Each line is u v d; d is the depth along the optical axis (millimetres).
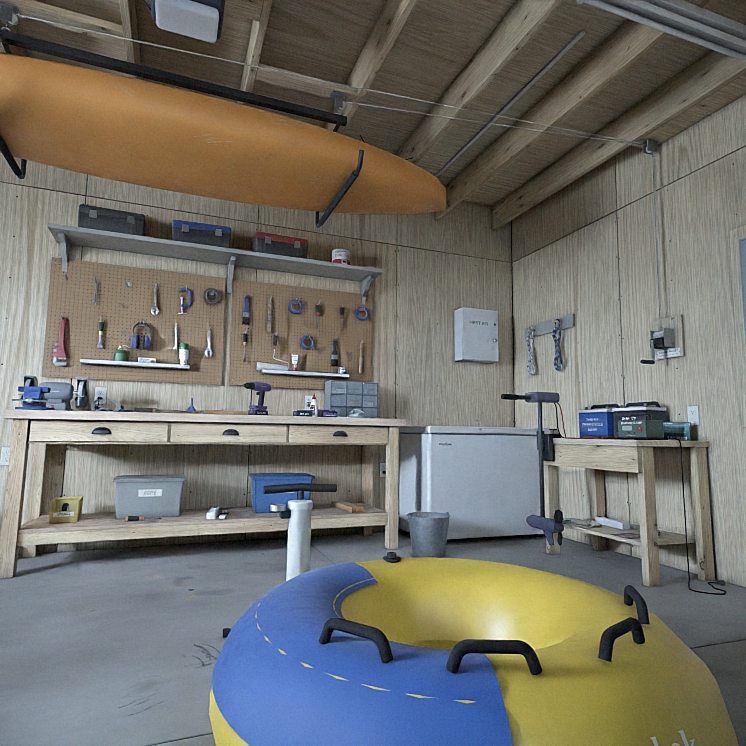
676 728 891
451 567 1680
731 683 1727
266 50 3004
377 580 1574
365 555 3413
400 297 4517
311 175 2705
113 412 3043
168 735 1376
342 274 4203
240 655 1107
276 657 1030
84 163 2611
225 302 3979
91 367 3588
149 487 3305
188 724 1427
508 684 896
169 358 3772
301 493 1972
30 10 2478
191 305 3864
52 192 3638
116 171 2676
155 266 3826
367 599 1493
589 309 4011
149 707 1513
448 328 4657
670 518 3280
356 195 2932
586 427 3690
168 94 2313
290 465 4027
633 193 3687
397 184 2870
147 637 2020
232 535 3824
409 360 4486
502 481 3983
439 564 1700
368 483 4126
